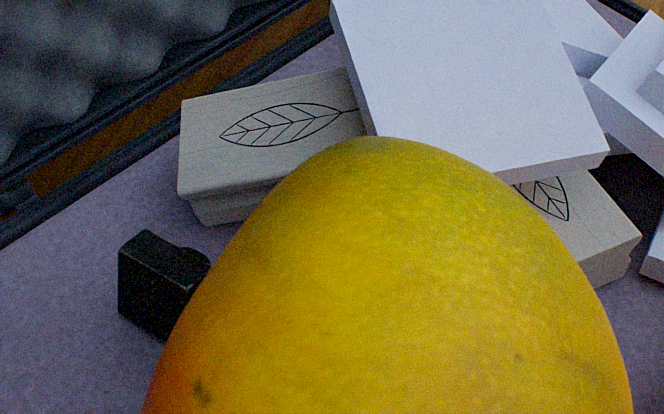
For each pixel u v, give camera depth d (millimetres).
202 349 200
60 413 292
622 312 323
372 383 181
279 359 188
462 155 286
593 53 347
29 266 325
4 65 321
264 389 185
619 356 217
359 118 312
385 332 186
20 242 332
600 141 294
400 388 180
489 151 288
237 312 200
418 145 236
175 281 285
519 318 194
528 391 185
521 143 290
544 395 187
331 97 320
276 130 319
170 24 357
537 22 315
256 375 188
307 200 216
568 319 202
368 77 297
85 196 346
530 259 207
